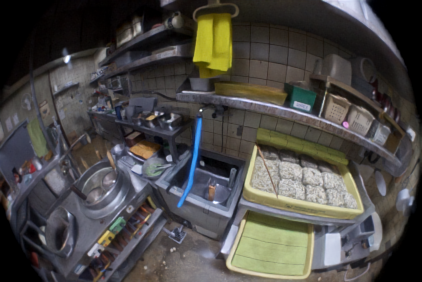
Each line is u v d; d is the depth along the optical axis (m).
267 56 0.469
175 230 1.012
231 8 0.276
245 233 0.467
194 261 0.760
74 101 1.816
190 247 0.875
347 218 0.229
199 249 0.861
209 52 0.326
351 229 0.223
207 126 0.864
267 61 0.486
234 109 0.714
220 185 0.720
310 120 0.342
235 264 0.345
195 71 0.618
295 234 0.405
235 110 0.714
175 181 0.703
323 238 0.296
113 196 0.533
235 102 0.446
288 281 0.459
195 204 0.573
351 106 0.243
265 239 0.426
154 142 1.043
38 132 0.256
